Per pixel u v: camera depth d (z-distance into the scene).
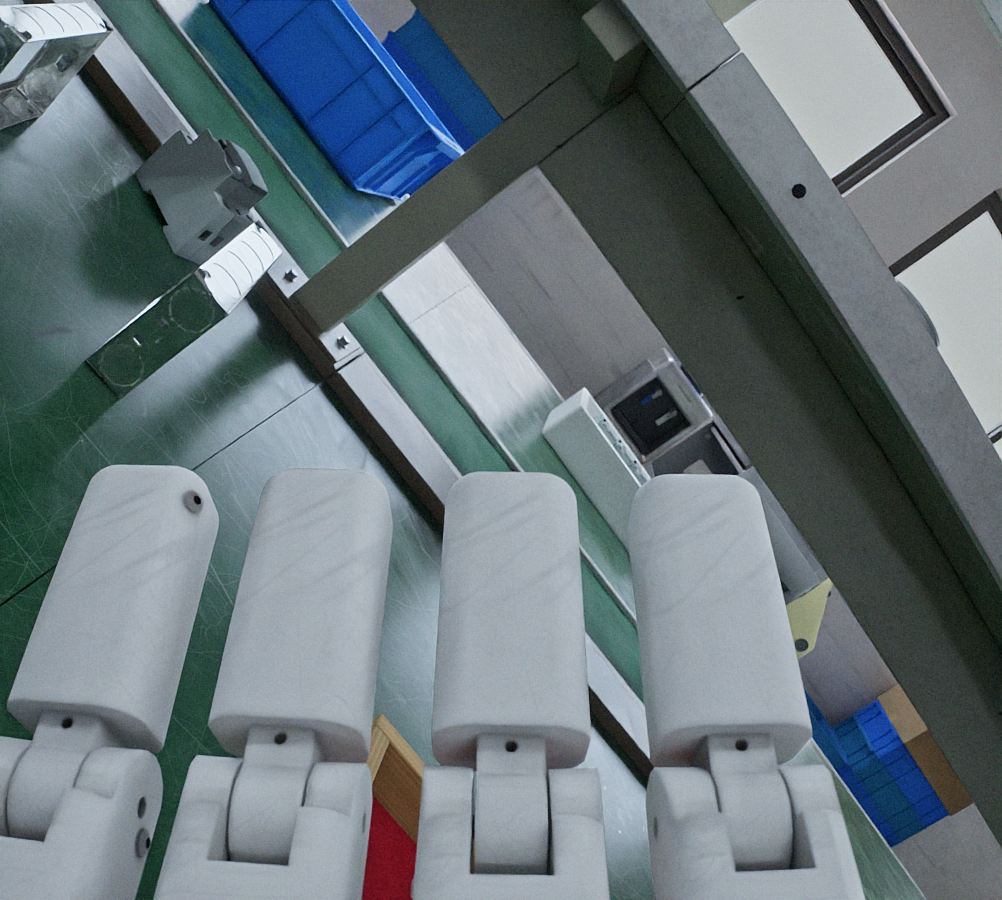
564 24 0.573
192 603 0.084
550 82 0.584
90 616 0.075
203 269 0.375
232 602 0.370
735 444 2.029
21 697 0.069
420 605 0.536
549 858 0.065
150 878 0.242
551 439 1.245
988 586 0.546
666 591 0.078
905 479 0.608
